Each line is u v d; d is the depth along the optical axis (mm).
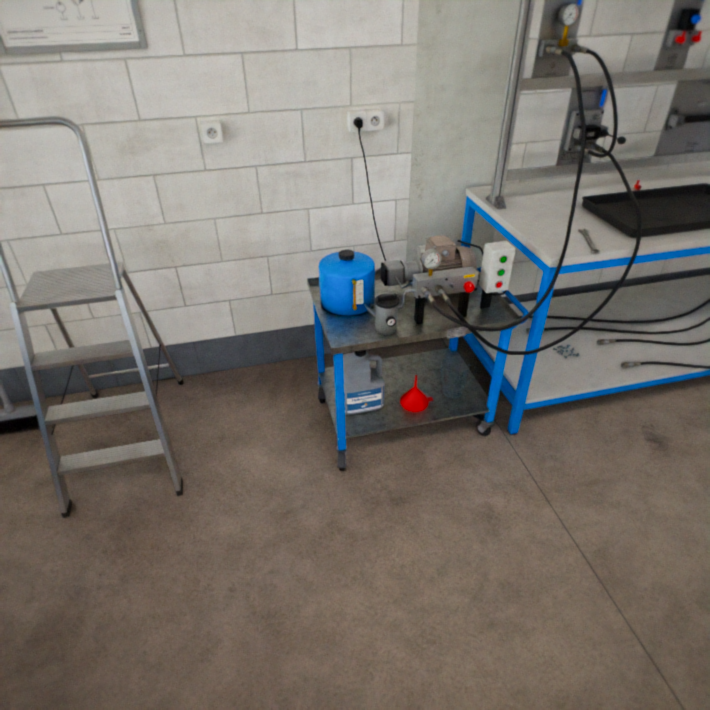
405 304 2026
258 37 1872
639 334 2544
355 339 1846
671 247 1868
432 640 1614
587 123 2027
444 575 1783
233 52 1881
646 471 2128
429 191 2372
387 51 1998
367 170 2251
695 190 2229
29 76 1782
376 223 2406
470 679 1526
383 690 1506
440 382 2321
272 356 2708
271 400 2498
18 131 1868
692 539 1880
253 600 1722
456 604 1703
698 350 2436
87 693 1510
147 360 2545
